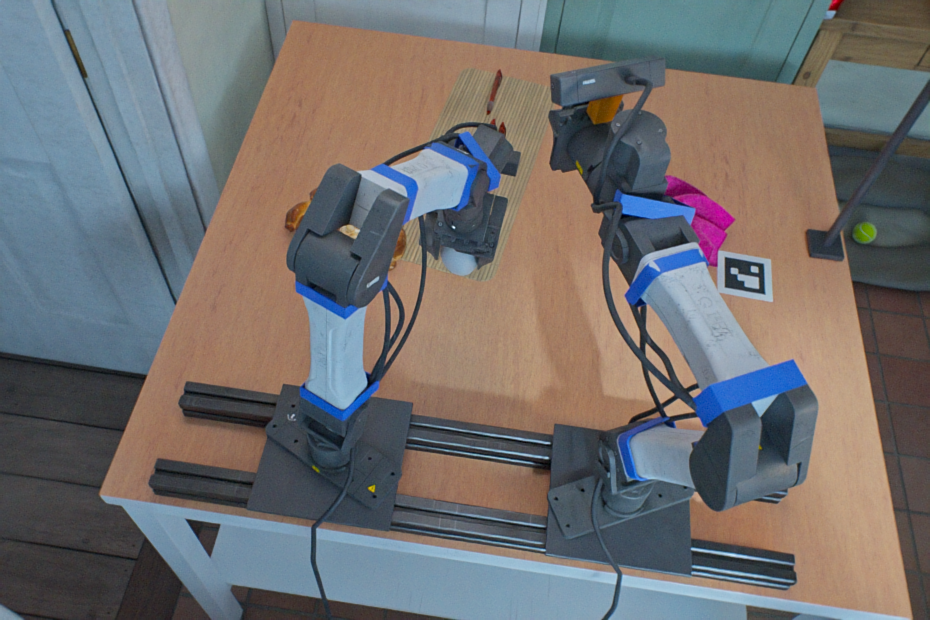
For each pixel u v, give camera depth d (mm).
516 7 1777
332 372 952
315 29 1739
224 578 1648
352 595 1642
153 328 1946
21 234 1715
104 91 1390
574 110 899
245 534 1701
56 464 2010
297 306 1330
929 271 2385
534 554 1116
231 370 1256
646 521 1103
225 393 1187
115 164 1527
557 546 1077
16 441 2039
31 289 1903
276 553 1682
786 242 1463
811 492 1189
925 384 2273
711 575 1096
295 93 1621
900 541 2008
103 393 2127
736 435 706
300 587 1645
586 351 1309
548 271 1398
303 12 1865
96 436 2058
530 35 1831
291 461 1126
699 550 1091
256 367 1261
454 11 1815
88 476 1997
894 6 1818
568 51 1875
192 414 1197
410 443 1183
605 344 1318
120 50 1311
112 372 2164
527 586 1670
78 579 1856
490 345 1306
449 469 1181
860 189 1329
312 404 1029
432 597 1647
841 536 1153
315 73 1658
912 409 2225
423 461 1186
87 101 1395
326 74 1658
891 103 2547
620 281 1393
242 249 1391
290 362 1269
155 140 1472
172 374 1246
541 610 1644
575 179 1526
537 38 1838
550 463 1177
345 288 822
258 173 1493
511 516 1103
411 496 1113
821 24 1796
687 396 740
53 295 1902
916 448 2157
